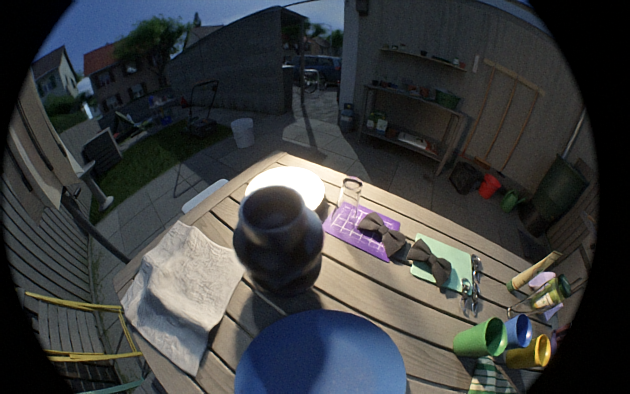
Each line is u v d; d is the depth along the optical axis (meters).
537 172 0.961
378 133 2.136
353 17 1.566
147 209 1.446
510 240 0.988
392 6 1.182
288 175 0.536
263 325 0.251
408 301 0.265
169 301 0.242
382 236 0.371
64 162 0.214
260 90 3.227
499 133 1.250
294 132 2.654
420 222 0.414
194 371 0.167
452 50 1.129
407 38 1.391
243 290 0.299
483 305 0.210
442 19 0.939
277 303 0.283
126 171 2.000
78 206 1.059
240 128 2.092
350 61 2.070
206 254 0.352
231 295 0.287
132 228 1.246
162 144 2.677
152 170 1.967
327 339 0.230
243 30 2.419
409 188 1.635
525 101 0.759
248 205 0.211
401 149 2.294
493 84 1.001
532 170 1.023
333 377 0.178
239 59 2.970
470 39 0.877
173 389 0.130
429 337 0.202
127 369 0.387
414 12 1.087
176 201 1.536
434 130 1.927
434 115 1.810
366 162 1.990
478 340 0.122
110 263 0.927
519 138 1.014
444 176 1.813
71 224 0.796
